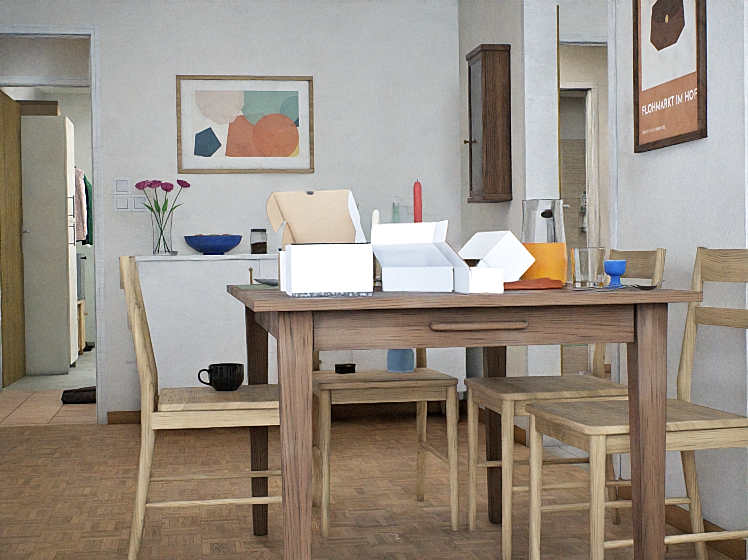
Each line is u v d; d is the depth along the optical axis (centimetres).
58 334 871.3
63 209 870.3
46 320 869.8
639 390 242.0
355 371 382.6
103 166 599.1
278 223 280.2
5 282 786.4
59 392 752.5
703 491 339.4
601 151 819.8
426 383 353.0
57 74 761.5
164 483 439.9
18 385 799.1
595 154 818.5
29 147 865.8
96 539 352.9
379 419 605.0
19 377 833.1
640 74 377.2
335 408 618.7
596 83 817.8
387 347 234.5
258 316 331.4
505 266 276.6
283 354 230.2
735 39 315.0
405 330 235.0
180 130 602.7
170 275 560.2
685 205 348.1
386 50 621.0
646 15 371.5
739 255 282.7
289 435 230.9
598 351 359.3
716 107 326.8
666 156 361.1
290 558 231.8
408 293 249.9
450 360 582.3
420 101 624.3
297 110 612.9
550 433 280.4
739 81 313.1
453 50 626.6
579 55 816.2
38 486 437.8
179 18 603.9
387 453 499.7
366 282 237.1
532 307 239.0
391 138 622.2
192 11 604.8
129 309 302.1
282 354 230.1
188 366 562.2
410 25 622.7
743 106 311.2
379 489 422.5
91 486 436.2
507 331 238.3
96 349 602.4
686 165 346.9
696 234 341.0
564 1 635.7
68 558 330.8
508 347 541.1
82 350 1050.8
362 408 621.0
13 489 432.7
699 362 340.5
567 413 273.9
